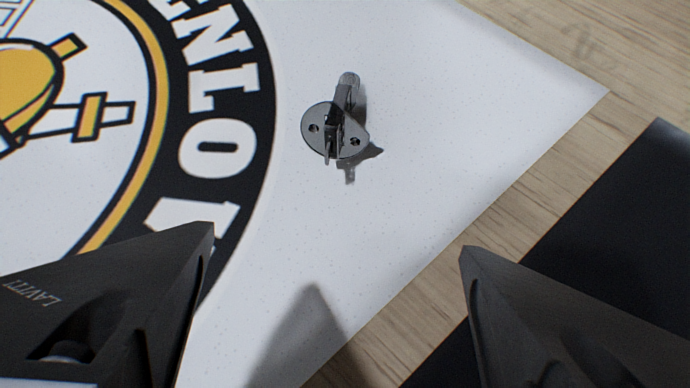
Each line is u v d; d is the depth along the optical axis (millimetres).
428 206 176
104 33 231
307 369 149
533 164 184
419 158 187
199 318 158
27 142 197
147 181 186
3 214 181
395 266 165
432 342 152
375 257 167
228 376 149
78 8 242
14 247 174
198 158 191
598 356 82
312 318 157
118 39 228
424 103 201
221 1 239
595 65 208
